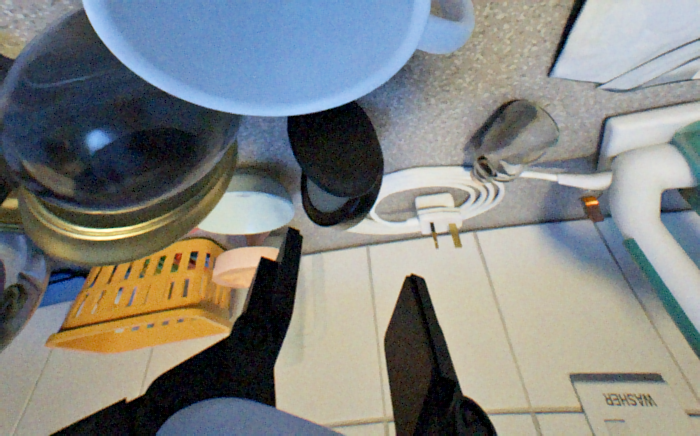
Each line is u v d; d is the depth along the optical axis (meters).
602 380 0.401
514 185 0.415
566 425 0.387
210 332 0.476
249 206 0.373
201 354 0.102
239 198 0.369
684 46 0.246
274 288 0.124
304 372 0.451
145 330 0.489
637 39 0.234
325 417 0.424
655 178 0.316
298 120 0.227
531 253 0.479
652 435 0.370
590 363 0.409
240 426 0.074
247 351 0.101
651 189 0.312
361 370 0.441
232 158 0.217
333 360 0.452
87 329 0.400
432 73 0.265
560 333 0.427
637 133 0.314
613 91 0.289
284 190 0.333
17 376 0.527
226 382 0.095
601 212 0.451
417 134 0.325
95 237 0.163
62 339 0.399
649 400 0.383
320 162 0.217
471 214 0.458
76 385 0.501
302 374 0.450
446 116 0.307
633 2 0.213
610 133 0.321
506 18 0.231
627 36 0.231
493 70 0.267
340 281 0.503
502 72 0.270
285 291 0.120
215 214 0.360
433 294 0.472
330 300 0.491
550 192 0.433
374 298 0.482
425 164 0.366
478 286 0.468
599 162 0.371
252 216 0.373
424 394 0.117
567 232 0.487
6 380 0.527
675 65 0.264
